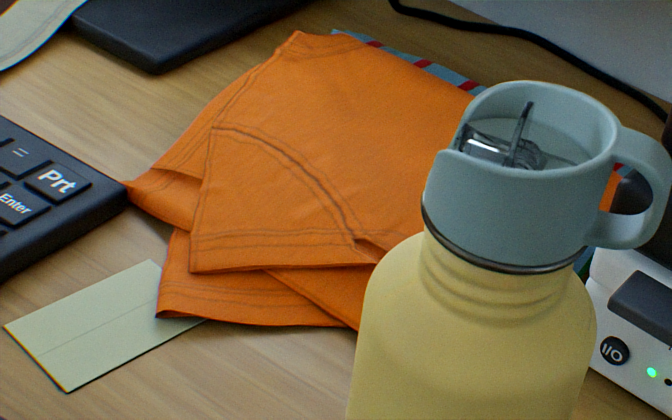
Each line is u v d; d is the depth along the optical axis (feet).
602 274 1.357
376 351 0.918
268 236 1.435
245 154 1.540
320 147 1.566
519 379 0.890
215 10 1.966
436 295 0.899
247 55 1.934
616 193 1.295
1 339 1.278
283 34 2.025
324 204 1.480
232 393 1.287
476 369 0.882
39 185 1.443
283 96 1.655
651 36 2.117
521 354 0.896
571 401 0.965
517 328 0.901
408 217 1.489
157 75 1.816
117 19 1.864
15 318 1.309
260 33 2.009
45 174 1.464
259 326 1.388
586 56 2.215
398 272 0.944
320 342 1.389
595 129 0.893
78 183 1.464
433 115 1.705
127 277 1.403
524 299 0.881
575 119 0.912
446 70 1.887
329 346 1.386
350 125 1.630
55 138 1.615
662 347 1.351
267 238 1.433
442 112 1.715
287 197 1.482
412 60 1.896
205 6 1.970
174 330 1.345
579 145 0.917
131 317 1.347
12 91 1.689
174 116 1.729
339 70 1.759
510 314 0.889
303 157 1.541
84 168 1.503
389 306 0.918
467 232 0.835
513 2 2.245
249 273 1.424
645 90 2.181
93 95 1.728
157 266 1.432
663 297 1.288
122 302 1.365
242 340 1.361
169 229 1.504
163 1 1.951
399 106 1.706
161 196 1.504
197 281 1.399
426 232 0.902
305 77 1.714
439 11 2.249
